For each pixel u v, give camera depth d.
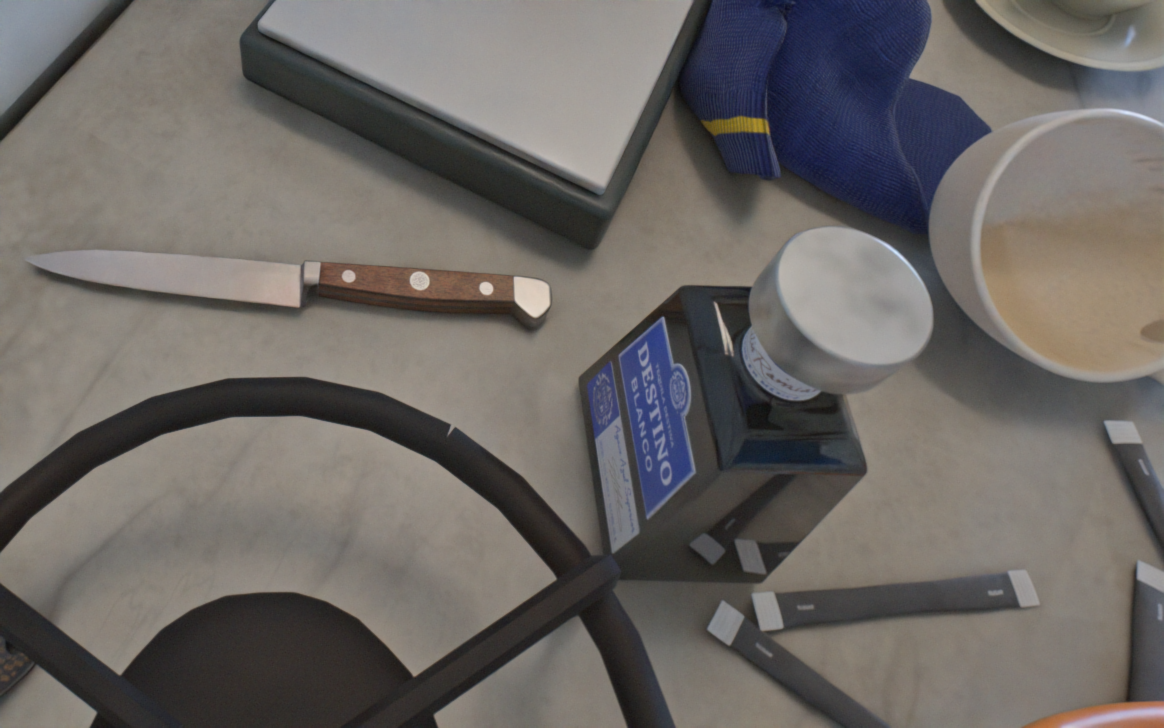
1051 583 0.374
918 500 0.393
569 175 0.431
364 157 0.492
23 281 0.450
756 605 0.363
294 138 0.499
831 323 0.251
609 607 0.293
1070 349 0.411
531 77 0.461
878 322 0.251
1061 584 0.374
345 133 0.501
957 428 0.410
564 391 0.420
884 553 0.381
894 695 0.352
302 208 0.474
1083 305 0.428
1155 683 0.349
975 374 0.424
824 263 0.261
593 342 0.433
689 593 0.372
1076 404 0.417
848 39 0.462
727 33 0.474
